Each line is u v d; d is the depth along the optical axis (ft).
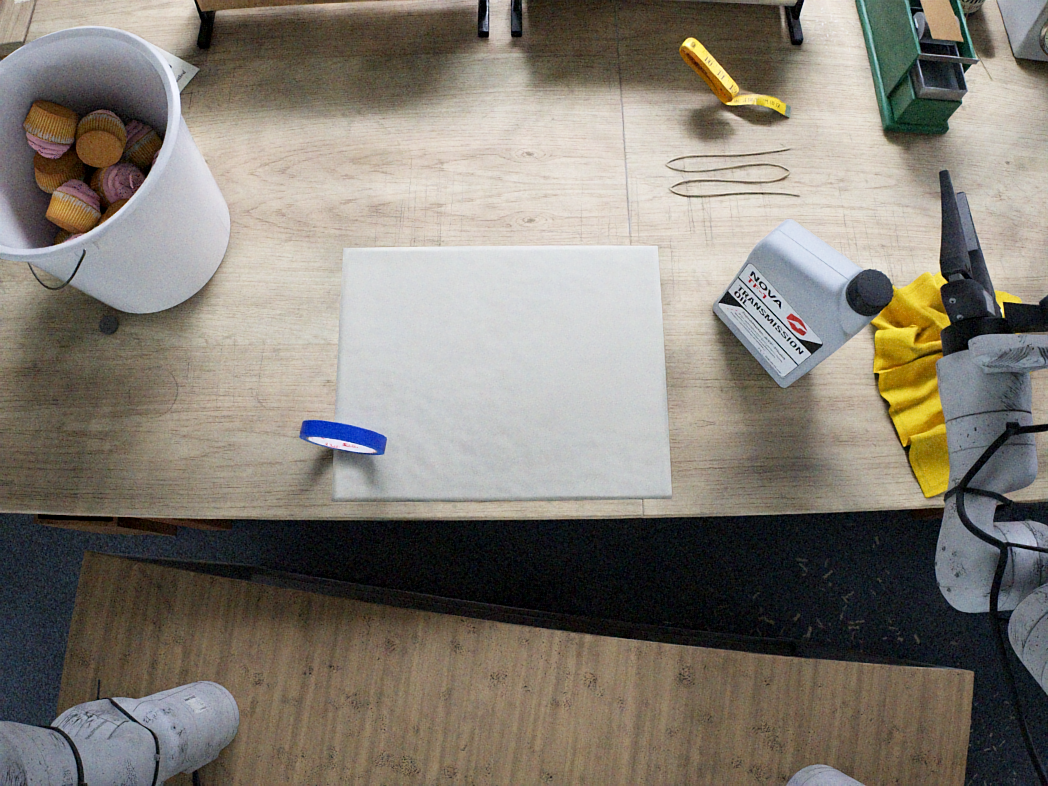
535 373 3.172
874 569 5.812
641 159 3.412
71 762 1.757
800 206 3.369
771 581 5.788
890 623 5.712
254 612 3.222
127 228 2.515
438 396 3.145
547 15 3.594
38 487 3.032
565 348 3.199
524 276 3.272
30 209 2.928
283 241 3.301
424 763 3.085
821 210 3.366
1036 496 3.068
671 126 3.455
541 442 3.105
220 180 3.370
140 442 3.085
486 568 5.795
